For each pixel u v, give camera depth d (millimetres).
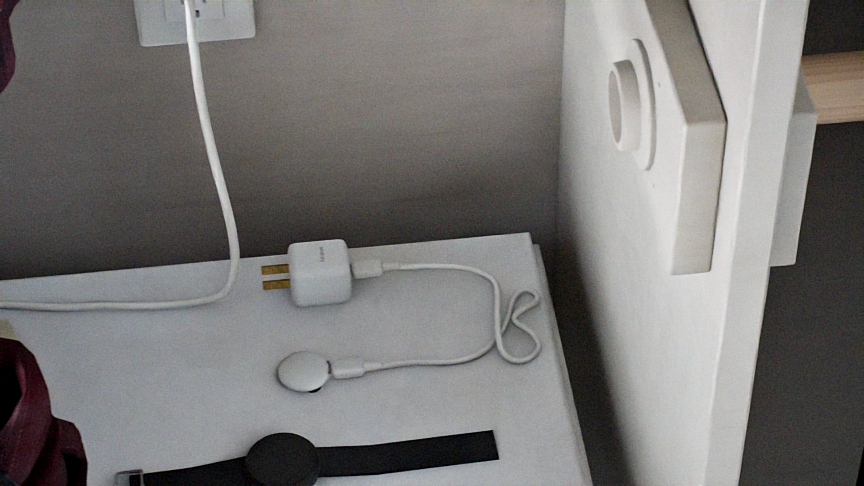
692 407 975
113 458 1155
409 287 1248
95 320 1231
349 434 1165
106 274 1259
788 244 899
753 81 800
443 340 1216
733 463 964
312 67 1269
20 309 1237
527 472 1144
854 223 1421
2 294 1248
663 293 1022
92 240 1348
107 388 1192
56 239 1344
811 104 851
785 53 791
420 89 1291
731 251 865
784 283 1456
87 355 1211
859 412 1566
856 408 1562
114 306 1234
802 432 1575
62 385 1194
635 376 1125
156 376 1198
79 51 1239
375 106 1296
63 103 1265
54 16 1218
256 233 1361
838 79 918
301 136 1307
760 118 813
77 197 1320
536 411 1176
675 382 1012
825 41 1303
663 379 1043
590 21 1167
